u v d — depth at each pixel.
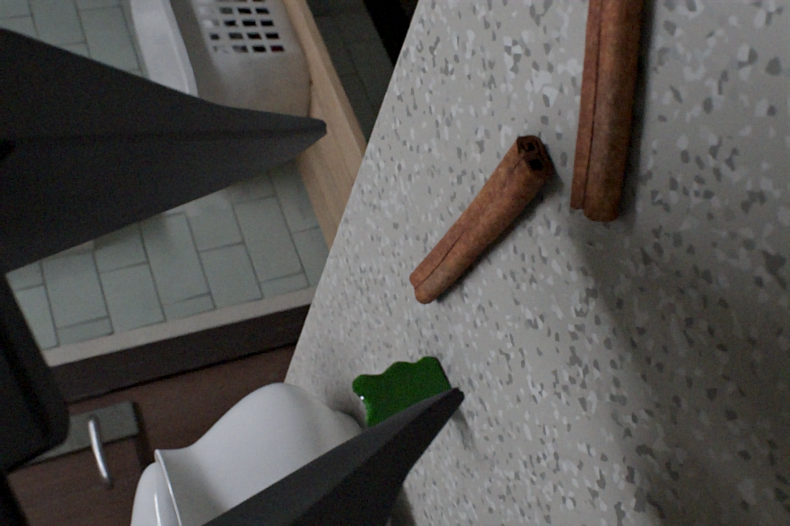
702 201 0.138
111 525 1.499
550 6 0.164
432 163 0.228
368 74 2.127
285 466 0.306
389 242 0.270
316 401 0.335
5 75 0.115
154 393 1.629
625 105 0.146
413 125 0.234
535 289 0.194
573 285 0.179
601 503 0.188
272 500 0.147
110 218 0.157
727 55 0.127
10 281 1.653
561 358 0.190
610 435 0.179
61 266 1.693
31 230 0.145
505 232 0.200
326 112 1.654
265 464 0.308
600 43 0.144
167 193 0.158
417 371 0.251
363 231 0.290
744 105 0.126
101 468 1.470
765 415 0.136
